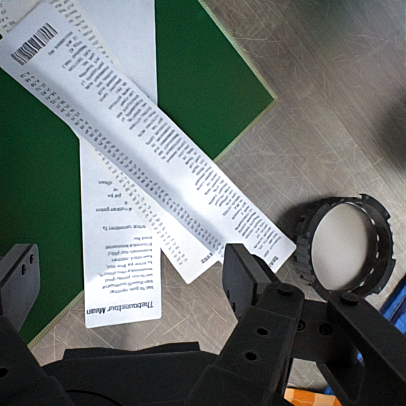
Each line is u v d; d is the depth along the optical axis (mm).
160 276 262
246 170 282
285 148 293
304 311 104
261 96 280
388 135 281
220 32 268
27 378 60
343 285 303
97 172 241
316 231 293
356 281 307
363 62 247
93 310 246
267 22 285
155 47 252
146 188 246
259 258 139
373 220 308
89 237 241
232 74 272
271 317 83
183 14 258
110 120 242
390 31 216
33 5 226
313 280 280
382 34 221
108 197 244
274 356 69
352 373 100
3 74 222
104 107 240
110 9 241
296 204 298
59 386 55
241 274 123
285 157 293
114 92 242
